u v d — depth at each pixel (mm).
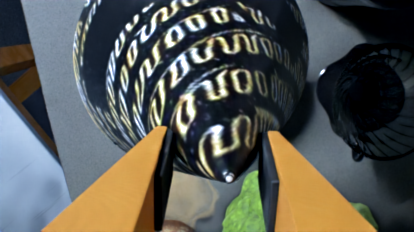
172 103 149
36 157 650
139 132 179
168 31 180
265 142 139
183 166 148
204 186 589
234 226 510
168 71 161
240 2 203
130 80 182
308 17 561
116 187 106
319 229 92
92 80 236
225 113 136
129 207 98
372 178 600
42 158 651
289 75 206
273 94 171
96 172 578
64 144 570
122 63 193
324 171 594
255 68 166
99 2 248
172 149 145
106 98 215
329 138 587
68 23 547
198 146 130
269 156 130
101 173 579
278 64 190
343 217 97
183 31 176
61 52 552
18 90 1227
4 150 646
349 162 594
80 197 101
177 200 589
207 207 593
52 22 546
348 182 598
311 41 566
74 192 581
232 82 150
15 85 1238
